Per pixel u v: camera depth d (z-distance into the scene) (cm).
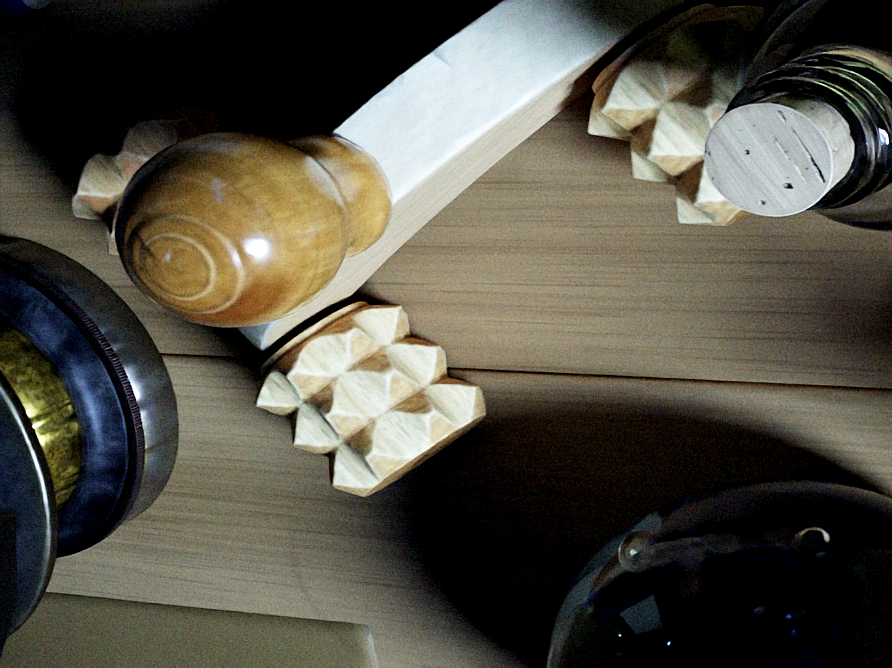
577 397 38.1
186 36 39.7
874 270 34.2
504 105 32.0
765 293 35.4
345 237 30.9
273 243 29.7
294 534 42.9
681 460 37.4
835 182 23.3
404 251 38.9
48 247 43.5
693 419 37.0
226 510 43.7
